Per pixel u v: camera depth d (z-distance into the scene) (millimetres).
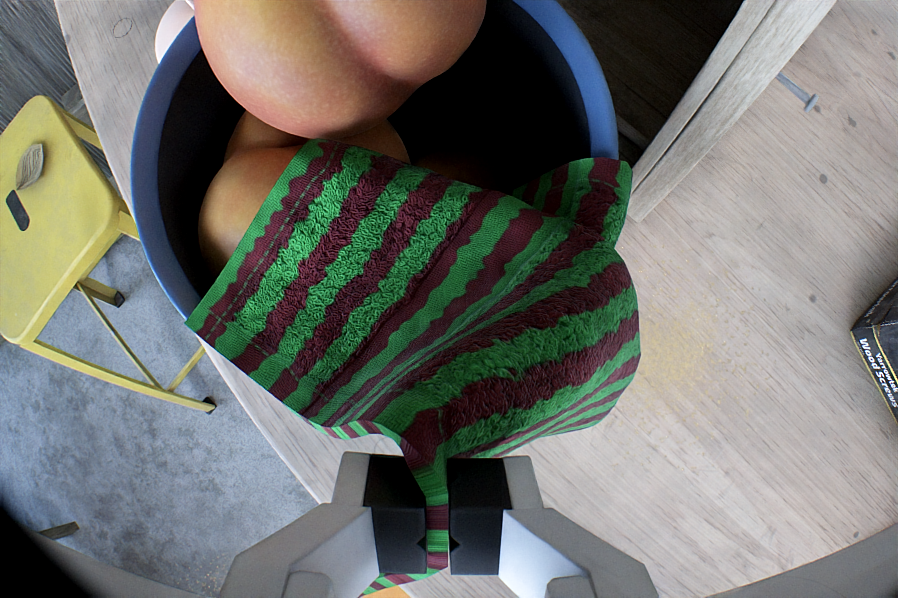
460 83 277
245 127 186
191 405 906
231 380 267
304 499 928
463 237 148
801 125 362
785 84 197
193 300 142
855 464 253
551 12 192
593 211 155
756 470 256
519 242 145
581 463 260
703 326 298
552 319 113
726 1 351
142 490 872
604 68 341
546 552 62
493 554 71
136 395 981
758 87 182
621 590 50
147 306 1082
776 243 323
